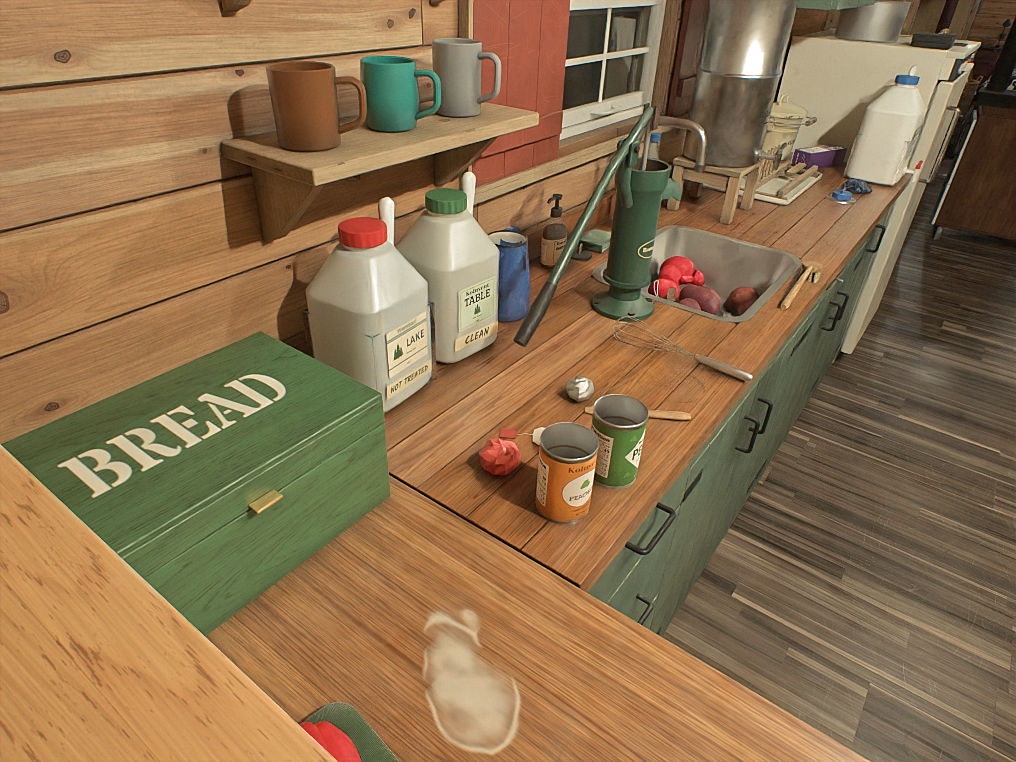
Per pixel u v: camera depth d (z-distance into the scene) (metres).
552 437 0.856
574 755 0.606
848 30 2.421
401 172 1.155
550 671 0.676
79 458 0.670
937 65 2.266
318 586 0.753
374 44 1.010
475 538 0.825
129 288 0.837
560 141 1.596
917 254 4.179
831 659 1.709
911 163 2.433
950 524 2.146
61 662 0.239
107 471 0.655
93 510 0.610
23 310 0.748
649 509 0.917
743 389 1.176
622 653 0.697
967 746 1.531
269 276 1.005
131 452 0.680
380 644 0.694
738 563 1.969
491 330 1.195
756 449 1.828
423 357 1.059
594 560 0.803
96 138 0.745
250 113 0.886
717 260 1.783
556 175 1.577
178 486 0.642
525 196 1.501
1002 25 8.001
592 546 0.821
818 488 2.267
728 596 1.865
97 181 0.762
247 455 0.684
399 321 0.972
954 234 4.528
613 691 0.660
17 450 0.676
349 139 0.895
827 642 1.752
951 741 1.540
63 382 0.812
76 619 0.254
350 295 0.930
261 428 0.723
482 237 1.105
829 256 1.677
